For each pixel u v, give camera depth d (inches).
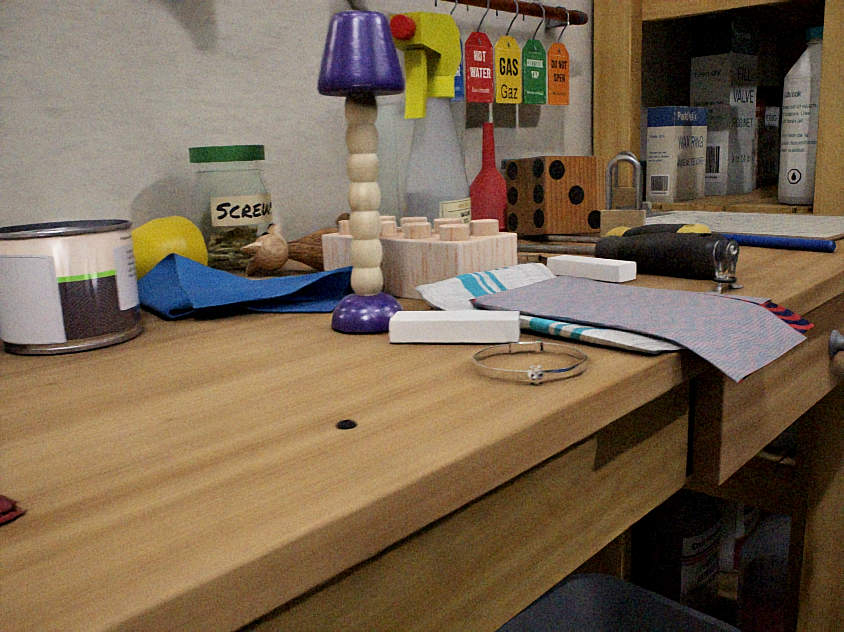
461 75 35.63
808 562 39.63
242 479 9.25
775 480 45.49
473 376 13.08
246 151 25.11
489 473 10.25
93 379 13.78
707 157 53.13
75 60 24.68
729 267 19.29
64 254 15.28
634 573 60.27
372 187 16.28
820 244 25.42
